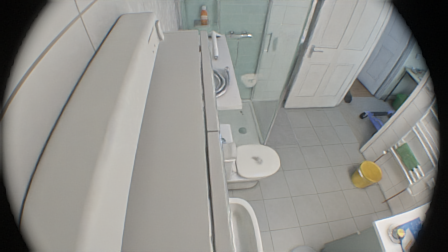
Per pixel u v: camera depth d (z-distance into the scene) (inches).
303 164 93.62
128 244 6.75
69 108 6.24
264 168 71.41
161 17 25.65
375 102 124.82
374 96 128.84
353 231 74.36
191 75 12.96
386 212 78.82
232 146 59.02
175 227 7.21
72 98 6.56
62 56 6.28
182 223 7.31
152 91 11.87
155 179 8.37
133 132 7.36
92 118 5.98
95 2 8.37
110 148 5.50
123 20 10.79
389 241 41.42
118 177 5.79
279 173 90.35
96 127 5.76
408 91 122.92
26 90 4.65
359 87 134.12
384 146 83.40
